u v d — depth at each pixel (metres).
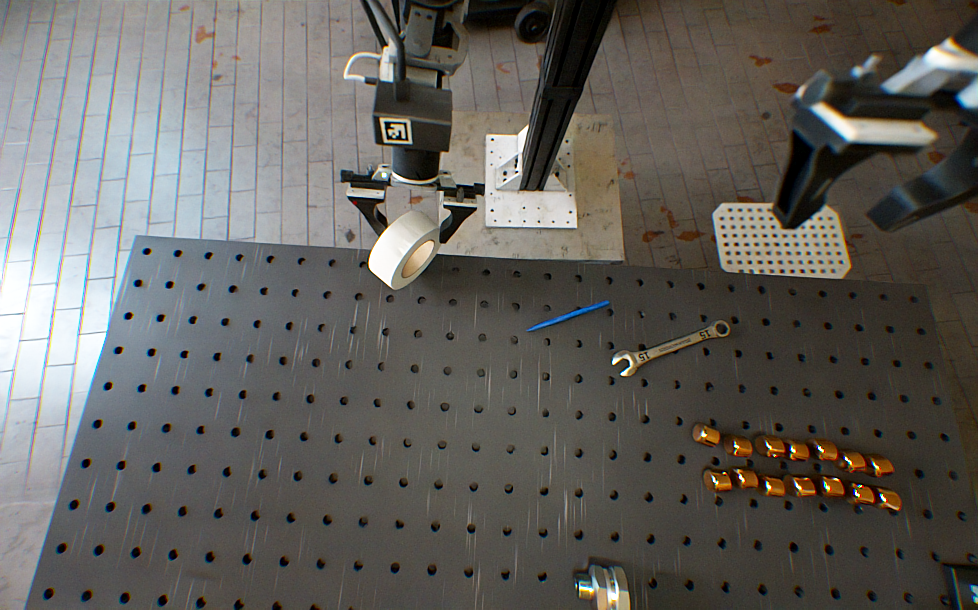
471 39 1.554
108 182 1.369
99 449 0.504
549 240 0.846
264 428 0.515
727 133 1.470
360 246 1.329
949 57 0.156
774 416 0.531
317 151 1.416
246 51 1.518
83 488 0.493
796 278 0.581
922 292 0.580
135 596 0.465
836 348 0.556
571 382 0.537
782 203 0.236
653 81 1.522
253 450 0.508
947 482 0.515
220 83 1.480
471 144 0.901
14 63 1.483
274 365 0.535
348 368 0.539
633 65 1.539
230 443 0.509
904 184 0.231
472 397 0.530
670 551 0.488
